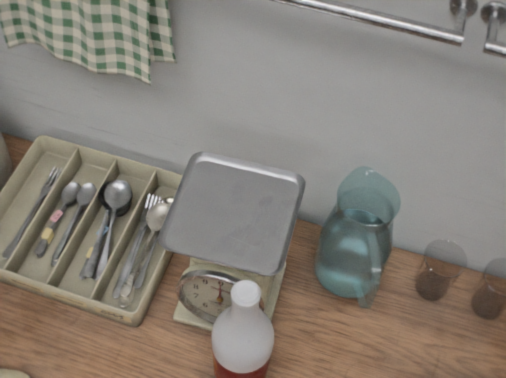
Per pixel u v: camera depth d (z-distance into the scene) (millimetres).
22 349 1020
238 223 909
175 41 966
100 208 1174
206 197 933
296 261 1128
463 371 1021
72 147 1205
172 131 1132
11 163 1207
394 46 848
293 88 963
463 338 1054
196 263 951
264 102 1005
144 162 1230
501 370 1024
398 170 1026
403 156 998
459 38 726
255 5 869
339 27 853
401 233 1146
